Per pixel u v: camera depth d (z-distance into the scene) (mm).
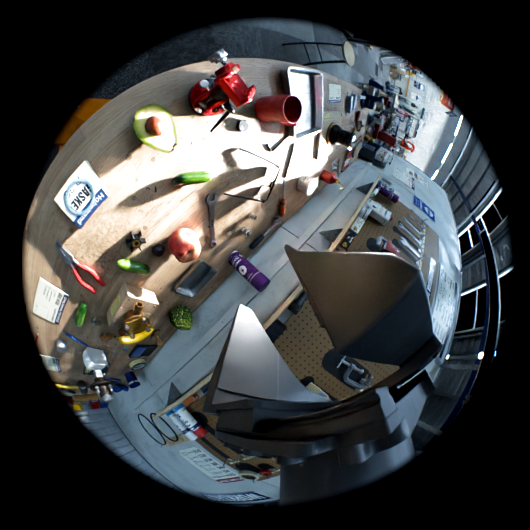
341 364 431
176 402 312
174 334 588
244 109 208
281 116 209
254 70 118
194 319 615
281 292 623
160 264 333
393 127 1796
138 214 211
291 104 209
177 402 312
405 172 968
